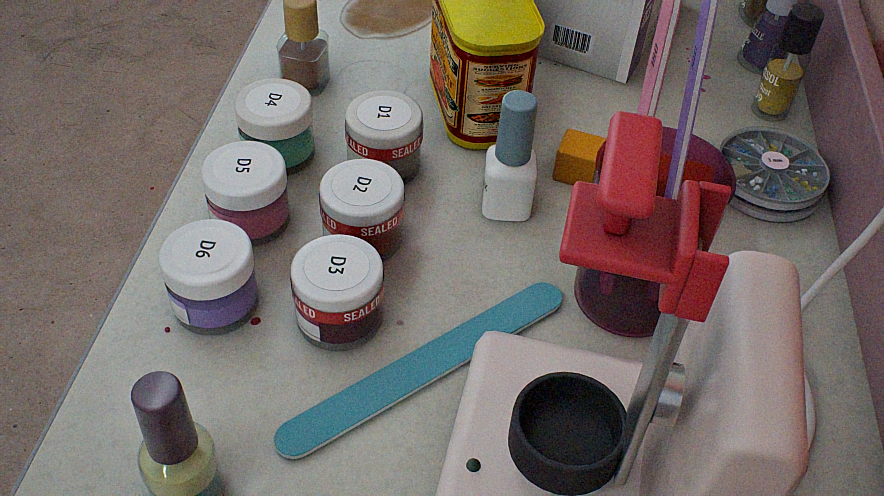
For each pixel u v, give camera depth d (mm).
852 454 444
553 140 599
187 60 2075
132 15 2189
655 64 420
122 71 2035
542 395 378
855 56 560
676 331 289
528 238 536
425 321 489
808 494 428
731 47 684
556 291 502
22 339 1516
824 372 478
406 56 657
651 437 377
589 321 494
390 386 454
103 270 1629
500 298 503
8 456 1366
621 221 269
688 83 435
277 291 499
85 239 1678
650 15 635
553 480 351
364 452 432
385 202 490
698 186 280
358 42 666
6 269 1620
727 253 535
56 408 442
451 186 564
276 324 483
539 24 549
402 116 541
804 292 516
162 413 349
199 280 445
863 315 491
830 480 434
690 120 431
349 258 460
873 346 473
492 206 536
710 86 649
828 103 595
